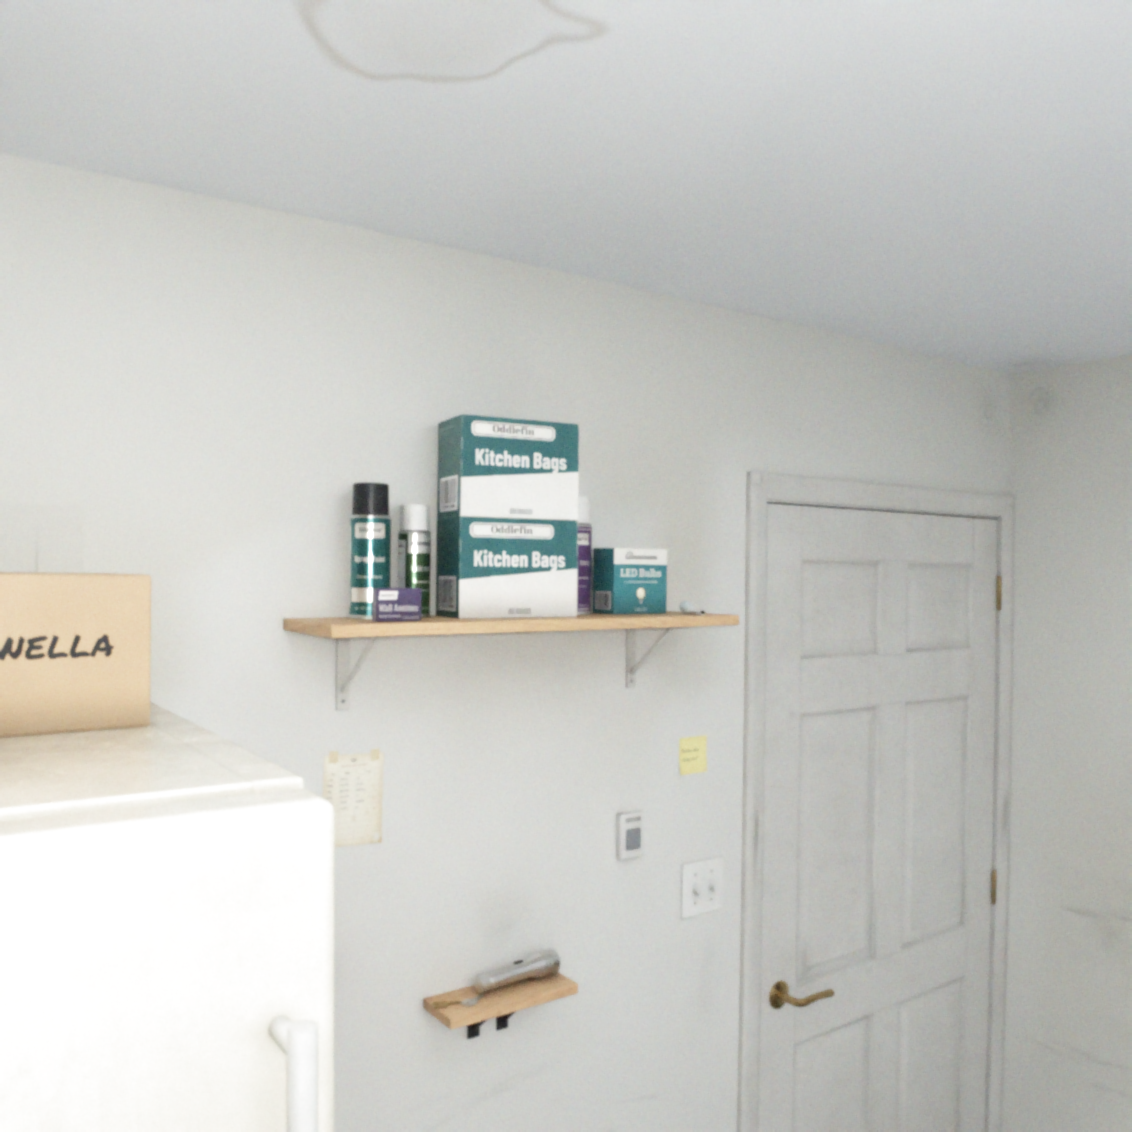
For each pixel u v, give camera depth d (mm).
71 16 989
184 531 1471
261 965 755
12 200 1333
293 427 1567
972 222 1564
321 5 974
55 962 671
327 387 1599
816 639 2283
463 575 1604
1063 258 1731
